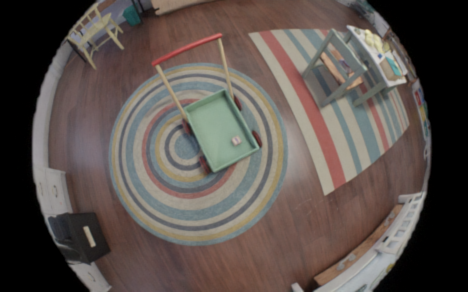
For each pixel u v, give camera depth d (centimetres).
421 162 102.6
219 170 91.3
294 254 90.1
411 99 120.7
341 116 106.5
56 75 101.3
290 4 131.5
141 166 98.1
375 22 133.8
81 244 55.5
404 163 101.7
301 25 123.4
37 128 64.7
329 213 94.9
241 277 87.1
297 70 111.9
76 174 95.3
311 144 102.3
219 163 92.2
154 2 96.9
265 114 105.1
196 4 126.4
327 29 125.4
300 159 100.9
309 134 103.4
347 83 72.5
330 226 93.3
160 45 115.3
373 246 69.1
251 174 98.8
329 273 77.0
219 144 94.0
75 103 106.6
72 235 53.2
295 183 98.3
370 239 81.3
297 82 110.0
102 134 101.6
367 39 61.2
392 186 97.7
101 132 101.8
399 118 110.2
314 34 121.4
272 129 103.5
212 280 86.3
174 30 118.7
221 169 91.4
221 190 96.7
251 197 96.4
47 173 60.9
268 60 112.7
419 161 102.8
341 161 100.7
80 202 91.4
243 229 92.9
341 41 59.0
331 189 97.4
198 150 100.5
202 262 88.8
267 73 110.9
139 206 93.7
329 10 137.0
